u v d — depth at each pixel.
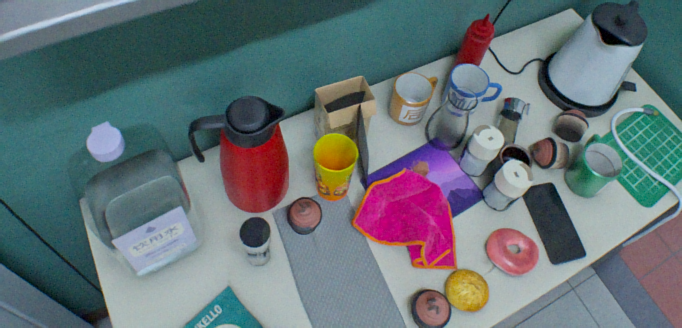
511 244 0.937
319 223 0.921
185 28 0.768
